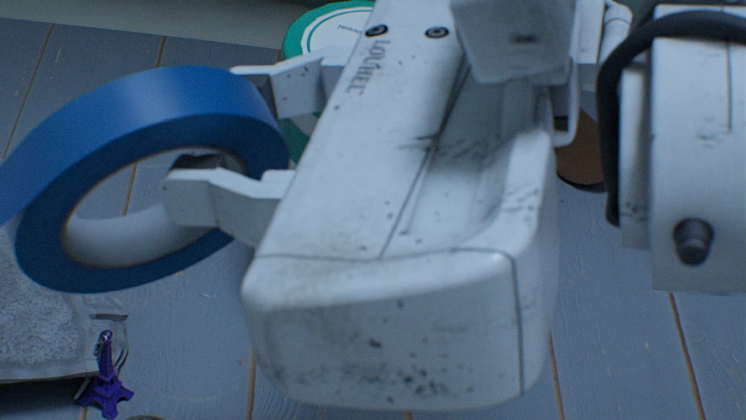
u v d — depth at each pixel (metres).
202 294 0.679
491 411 0.649
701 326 0.727
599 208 0.798
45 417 0.596
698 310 0.738
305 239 0.321
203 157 0.379
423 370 0.309
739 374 0.701
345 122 0.367
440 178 0.341
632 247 0.363
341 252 0.314
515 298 0.303
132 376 0.626
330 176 0.344
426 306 0.297
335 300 0.299
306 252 0.316
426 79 0.383
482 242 0.299
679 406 0.674
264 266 0.314
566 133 0.408
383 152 0.351
